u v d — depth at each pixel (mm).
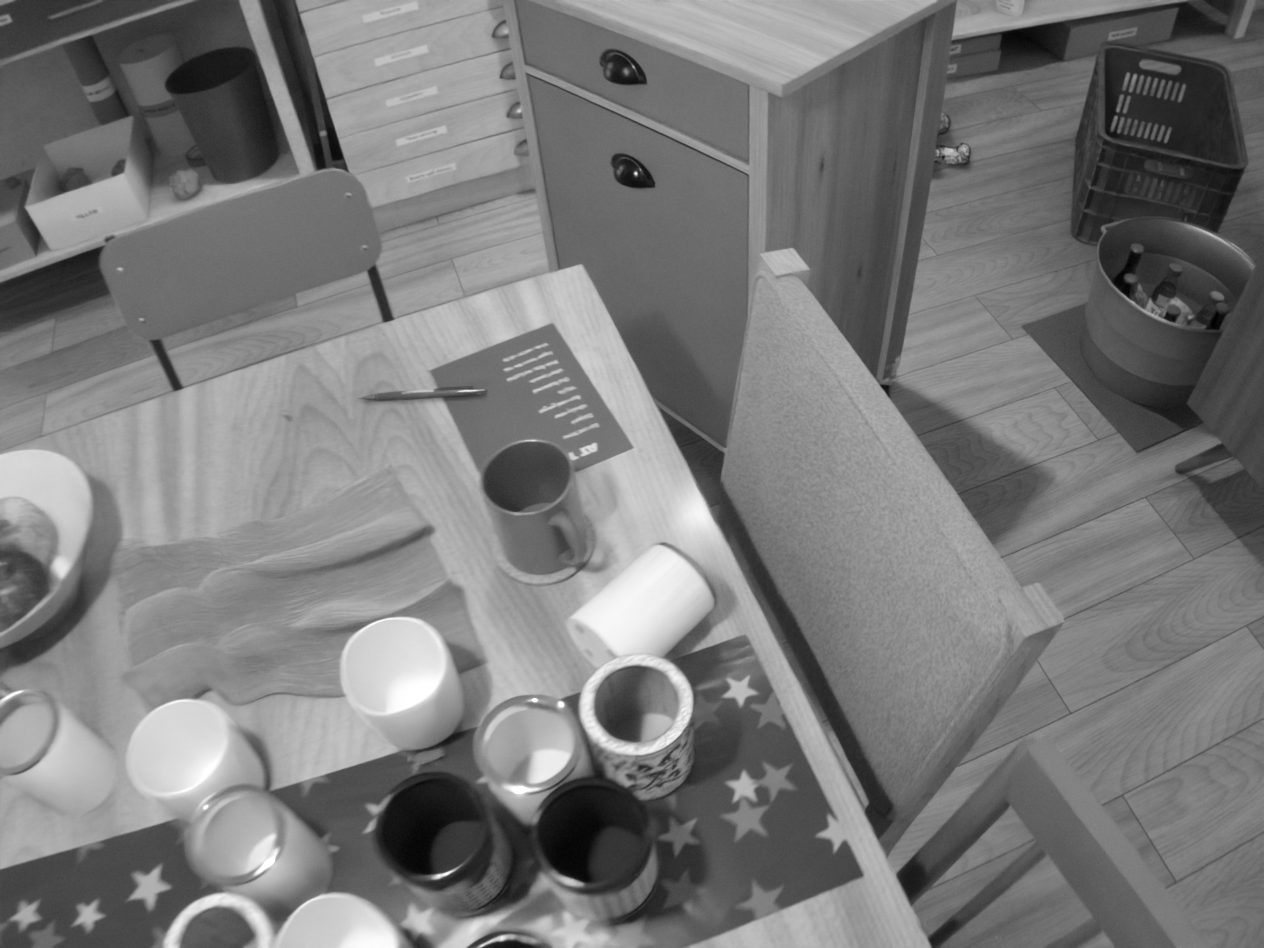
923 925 1293
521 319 1073
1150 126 2545
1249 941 1208
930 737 727
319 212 1238
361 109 2150
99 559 907
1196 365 1735
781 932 641
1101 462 1794
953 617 652
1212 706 1450
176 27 2459
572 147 1493
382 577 866
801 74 1077
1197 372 1755
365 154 2243
